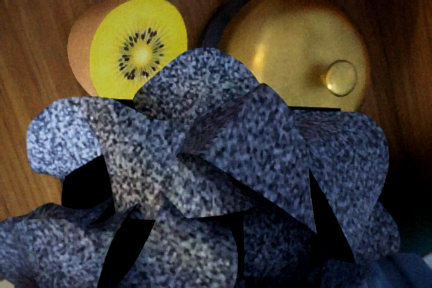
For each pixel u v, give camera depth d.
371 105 0.369
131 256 0.148
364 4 0.357
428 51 0.333
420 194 0.382
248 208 0.125
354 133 0.143
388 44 0.360
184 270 0.123
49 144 0.140
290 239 0.136
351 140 0.141
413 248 0.293
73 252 0.121
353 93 0.303
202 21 0.322
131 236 0.145
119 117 0.134
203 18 0.322
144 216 0.129
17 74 0.292
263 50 0.287
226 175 0.129
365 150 0.142
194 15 0.320
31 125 0.139
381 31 0.364
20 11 0.288
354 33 0.302
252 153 0.121
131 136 0.133
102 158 0.147
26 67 0.293
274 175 0.121
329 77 0.277
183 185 0.128
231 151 0.119
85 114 0.135
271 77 0.287
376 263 0.145
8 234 0.143
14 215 0.300
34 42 0.293
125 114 0.134
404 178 0.386
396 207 0.335
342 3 0.352
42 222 0.125
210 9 0.323
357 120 0.146
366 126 0.146
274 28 0.288
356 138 0.142
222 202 0.125
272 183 0.120
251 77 0.141
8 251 0.145
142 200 0.129
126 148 0.133
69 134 0.138
